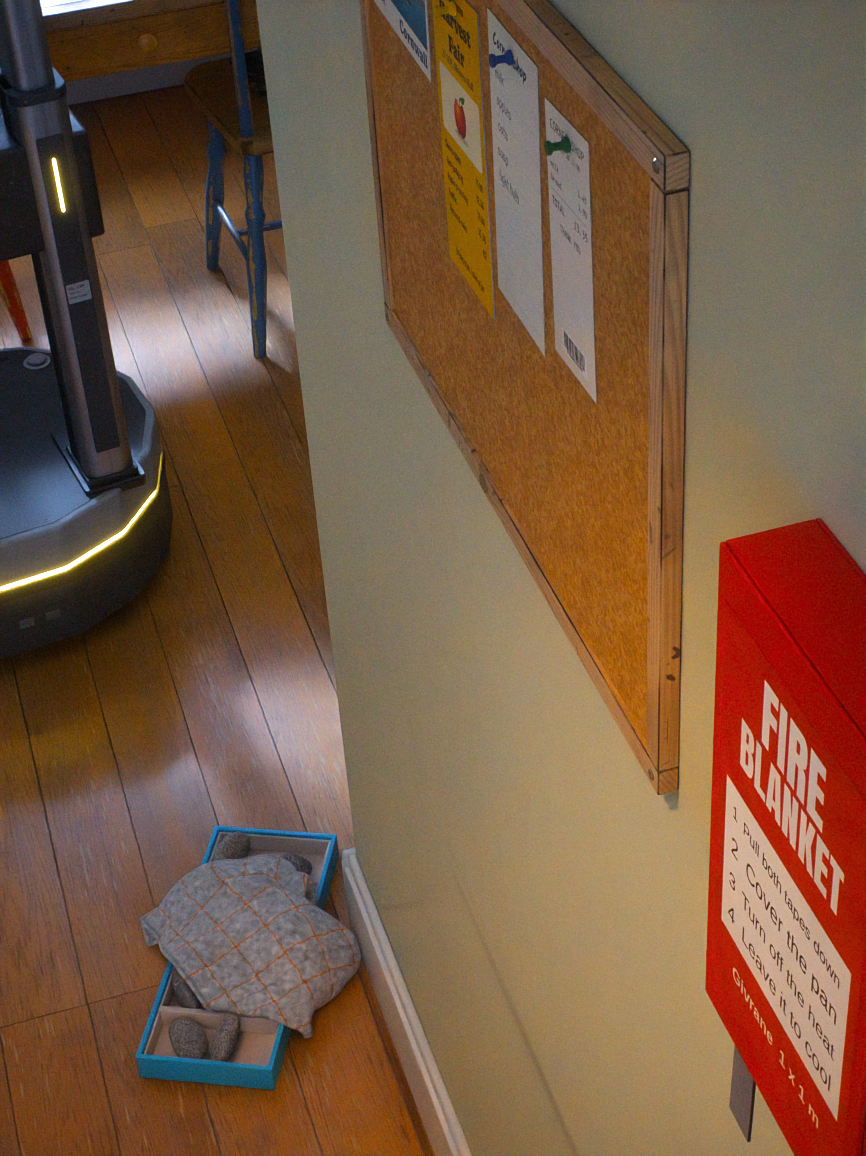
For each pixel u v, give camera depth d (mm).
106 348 3132
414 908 2344
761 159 894
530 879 1697
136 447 3348
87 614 3309
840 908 866
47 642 3296
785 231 886
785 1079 992
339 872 2910
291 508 3621
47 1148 2563
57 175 2936
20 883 2931
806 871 896
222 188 4191
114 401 3188
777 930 953
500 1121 2107
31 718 3215
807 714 853
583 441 1222
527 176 1207
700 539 1087
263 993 2666
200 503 3650
